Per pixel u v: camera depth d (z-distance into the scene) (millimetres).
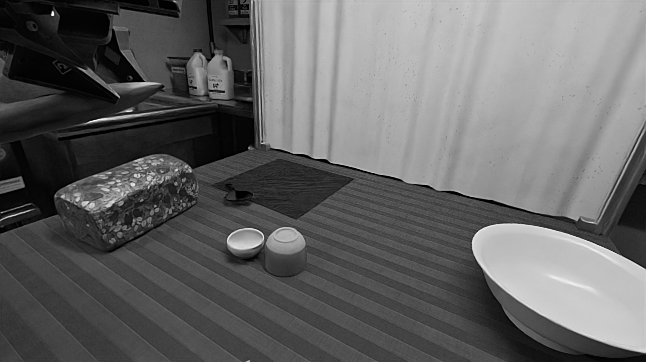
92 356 358
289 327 412
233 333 398
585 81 651
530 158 753
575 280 481
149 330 395
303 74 1019
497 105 751
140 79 338
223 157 2284
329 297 467
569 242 500
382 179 942
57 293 445
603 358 394
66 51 233
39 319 402
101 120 961
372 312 444
